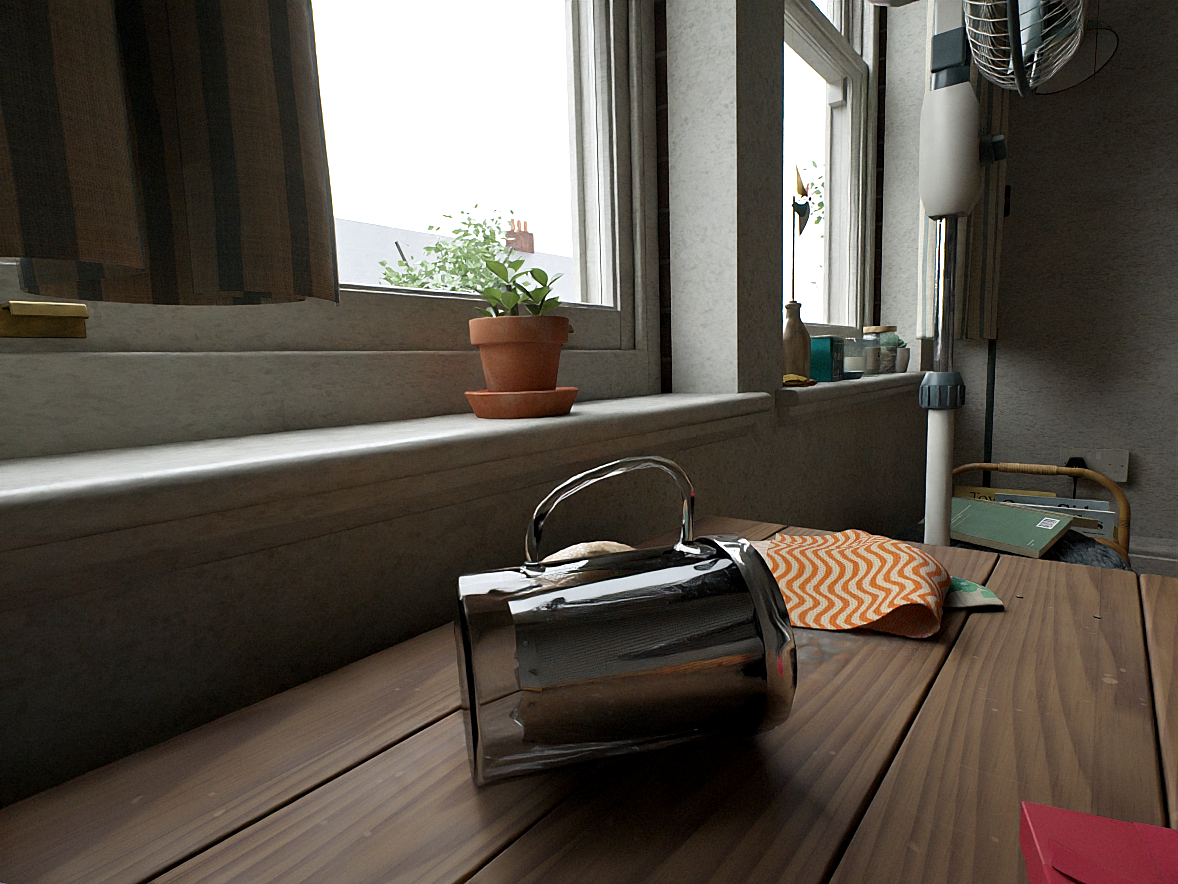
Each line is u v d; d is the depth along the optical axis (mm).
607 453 680
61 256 184
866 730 297
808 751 282
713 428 859
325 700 340
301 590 443
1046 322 1807
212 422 514
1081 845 190
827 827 236
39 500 301
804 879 213
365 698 340
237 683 412
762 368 1012
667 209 986
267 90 261
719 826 238
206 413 511
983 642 383
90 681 352
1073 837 194
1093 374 1756
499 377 626
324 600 456
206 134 255
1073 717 302
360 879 219
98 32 192
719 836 233
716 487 911
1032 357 1836
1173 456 1673
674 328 1001
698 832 236
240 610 412
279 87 266
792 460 1129
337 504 441
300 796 265
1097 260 1724
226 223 260
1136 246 1672
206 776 278
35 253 180
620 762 279
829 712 313
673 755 282
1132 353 1701
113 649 359
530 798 258
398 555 502
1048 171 1767
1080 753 275
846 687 336
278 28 266
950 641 386
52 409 436
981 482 1950
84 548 332
